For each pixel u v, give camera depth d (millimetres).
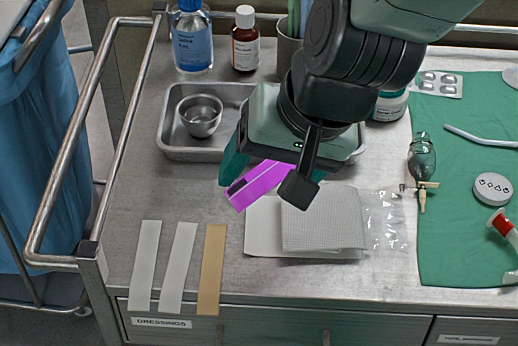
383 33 432
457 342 791
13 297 1619
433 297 738
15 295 1623
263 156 576
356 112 512
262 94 551
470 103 965
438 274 756
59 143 1421
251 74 1002
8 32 1098
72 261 720
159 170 862
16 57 1088
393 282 751
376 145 902
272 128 540
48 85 1354
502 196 827
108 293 751
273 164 651
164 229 796
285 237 764
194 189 841
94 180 1885
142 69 927
